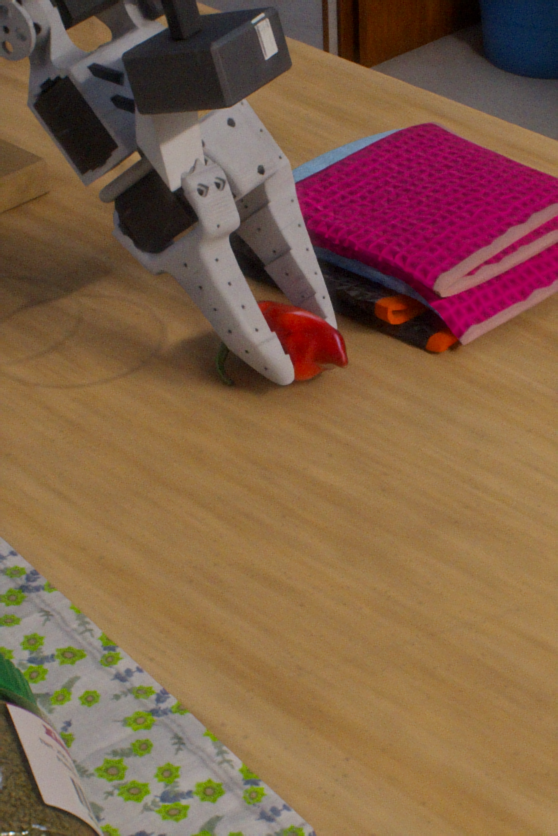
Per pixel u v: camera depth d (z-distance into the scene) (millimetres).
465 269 775
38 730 505
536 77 2831
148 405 746
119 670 616
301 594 648
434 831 557
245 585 653
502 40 2826
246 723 596
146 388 756
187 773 577
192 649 626
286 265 762
